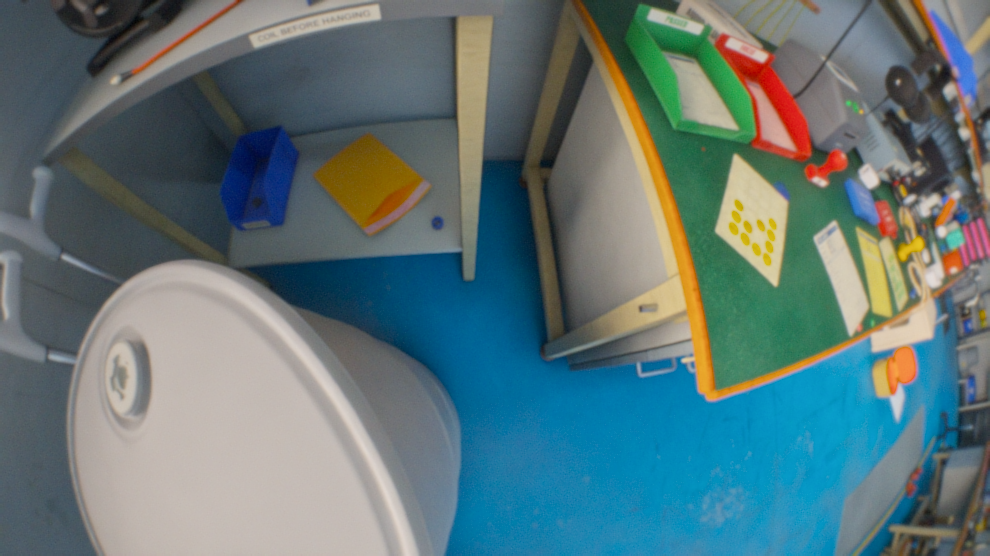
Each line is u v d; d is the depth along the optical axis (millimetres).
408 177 763
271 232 728
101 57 163
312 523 160
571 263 814
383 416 247
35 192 134
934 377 999
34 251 173
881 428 874
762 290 266
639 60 349
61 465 157
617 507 800
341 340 299
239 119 691
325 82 691
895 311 285
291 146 756
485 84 307
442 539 260
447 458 373
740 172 310
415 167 805
